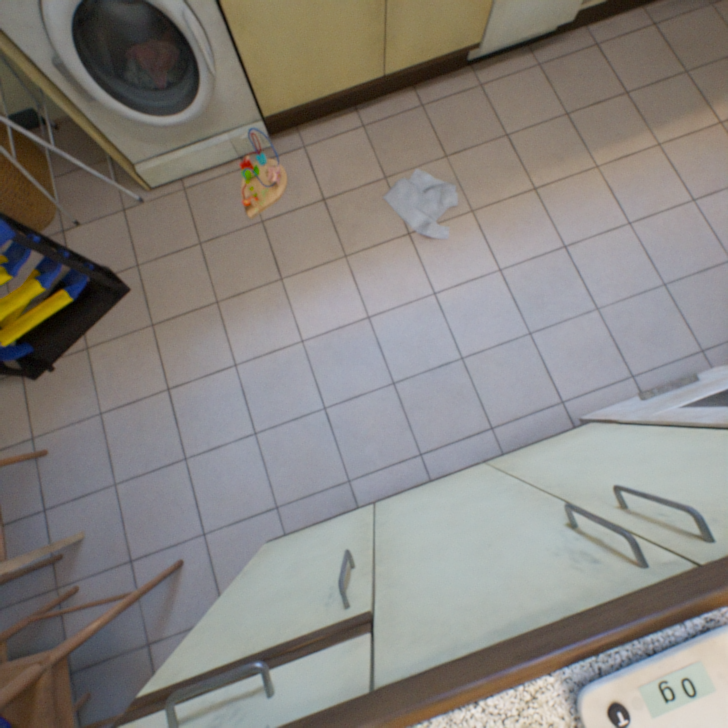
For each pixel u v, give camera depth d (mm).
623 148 1347
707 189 1299
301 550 829
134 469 1214
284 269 1324
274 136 1435
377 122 1423
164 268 1350
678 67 1401
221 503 1178
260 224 1364
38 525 1194
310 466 1186
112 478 1212
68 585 1154
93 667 1105
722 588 284
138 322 1314
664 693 255
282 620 530
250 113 1276
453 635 368
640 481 557
